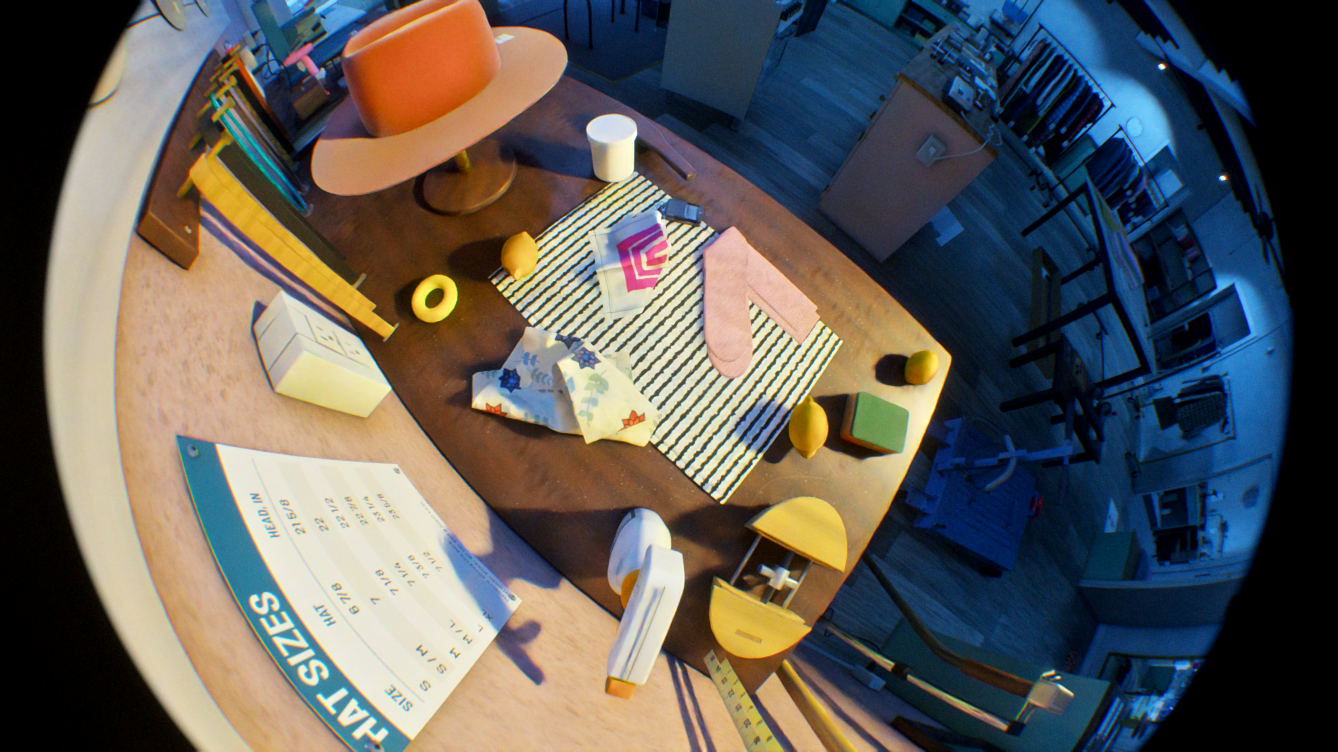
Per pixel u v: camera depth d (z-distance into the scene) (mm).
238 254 184
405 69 246
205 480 59
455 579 187
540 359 418
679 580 178
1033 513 1140
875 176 1395
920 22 3137
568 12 2383
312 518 115
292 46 522
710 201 542
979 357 1631
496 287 452
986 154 934
